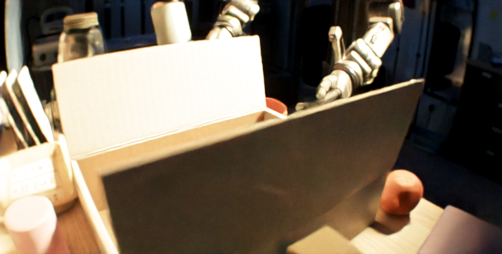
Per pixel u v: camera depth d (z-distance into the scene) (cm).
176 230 15.8
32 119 50.3
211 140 14.6
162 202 14.3
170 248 16.2
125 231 13.5
